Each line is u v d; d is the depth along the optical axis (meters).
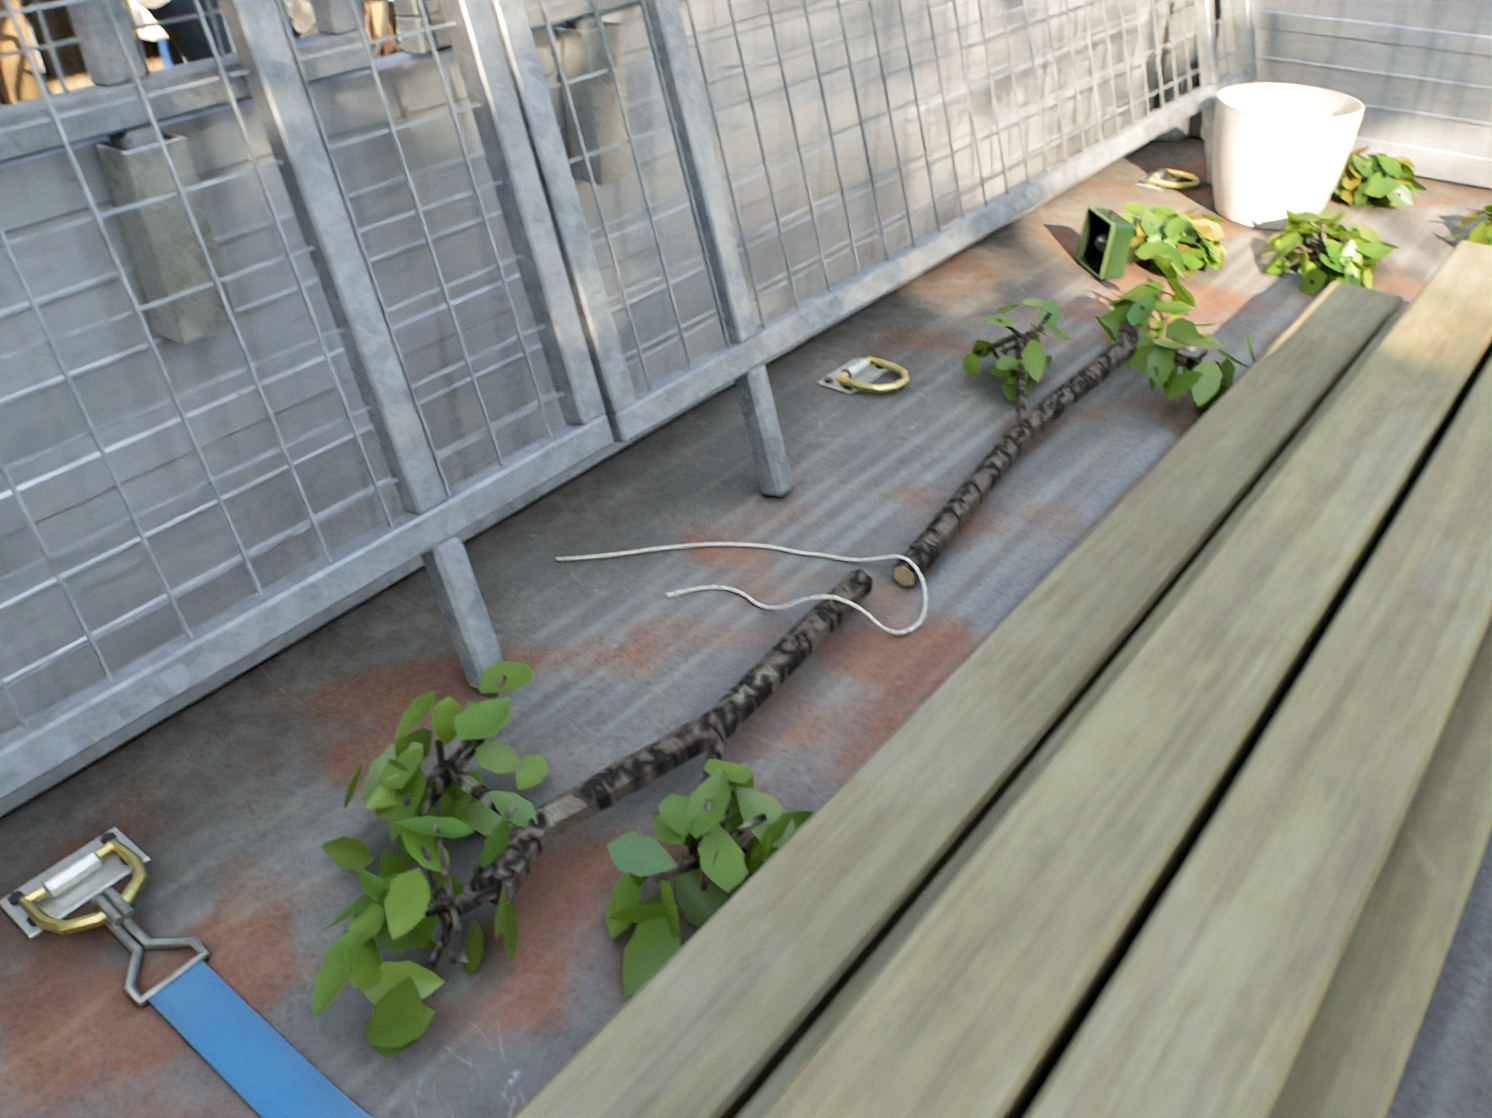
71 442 0.653
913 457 1.164
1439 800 0.680
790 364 1.340
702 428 1.222
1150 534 0.911
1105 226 1.550
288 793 0.811
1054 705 0.756
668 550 1.042
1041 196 1.394
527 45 0.832
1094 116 1.803
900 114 1.380
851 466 1.153
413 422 0.805
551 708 0.877
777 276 1.294
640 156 1.068
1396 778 0.593
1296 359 1.154
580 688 0.895
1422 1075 0.620
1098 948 0.516
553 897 0.734
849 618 0.957
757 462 1.091
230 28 0.693
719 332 1.246
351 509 0.944
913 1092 0.463
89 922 0.700
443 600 0.856
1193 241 1.512
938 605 0.968
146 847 0.773
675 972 0.599
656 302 1.152
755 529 1.066
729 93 1.134
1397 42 1.773
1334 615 0.767
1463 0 1.697
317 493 0.913
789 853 0.662
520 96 0.837
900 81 1.357
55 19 4.724
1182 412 1.227
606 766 0.826
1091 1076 0.466
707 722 0.803
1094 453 1.162
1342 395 0.931
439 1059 0.644
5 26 2.458
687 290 1.182
